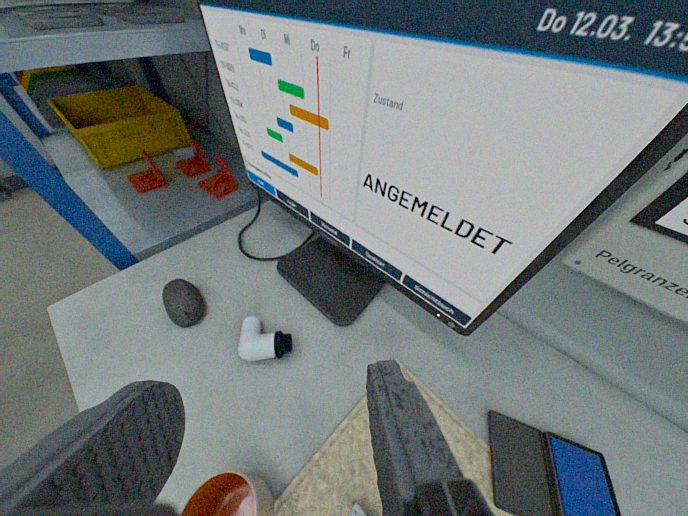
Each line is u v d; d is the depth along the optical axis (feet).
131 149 2.628
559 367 1.367
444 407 1.200
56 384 3.821
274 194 1.602
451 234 0.829
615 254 0.875
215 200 2.282
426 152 0.735
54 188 1.319
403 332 1.466
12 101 2.727
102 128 2.372
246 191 2.400
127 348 1.350
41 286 4.984
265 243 1.927
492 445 1.086
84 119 3.081
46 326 4.432
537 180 0.585
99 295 1.565
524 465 1.061
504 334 1.485
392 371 0.251
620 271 0.892
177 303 1.410
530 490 1.007
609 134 0.469
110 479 0.216
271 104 1.124
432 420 0.189
